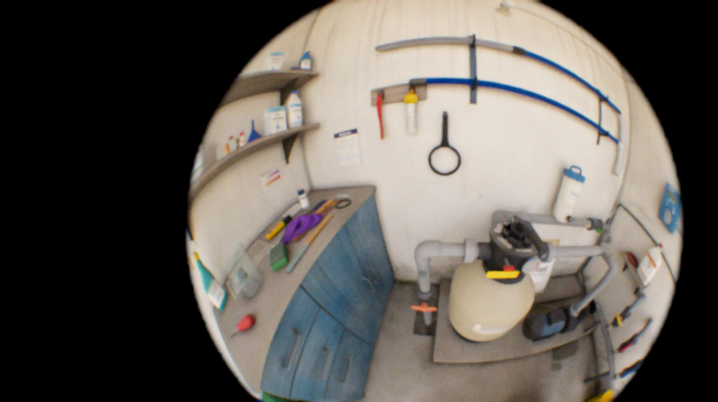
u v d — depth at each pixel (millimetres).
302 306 305
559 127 488
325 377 280
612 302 516
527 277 555
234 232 257
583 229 802
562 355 596
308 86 411
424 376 661
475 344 764
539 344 676
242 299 161
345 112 552
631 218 442
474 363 723
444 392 564
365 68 411
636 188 356
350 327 546
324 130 601
